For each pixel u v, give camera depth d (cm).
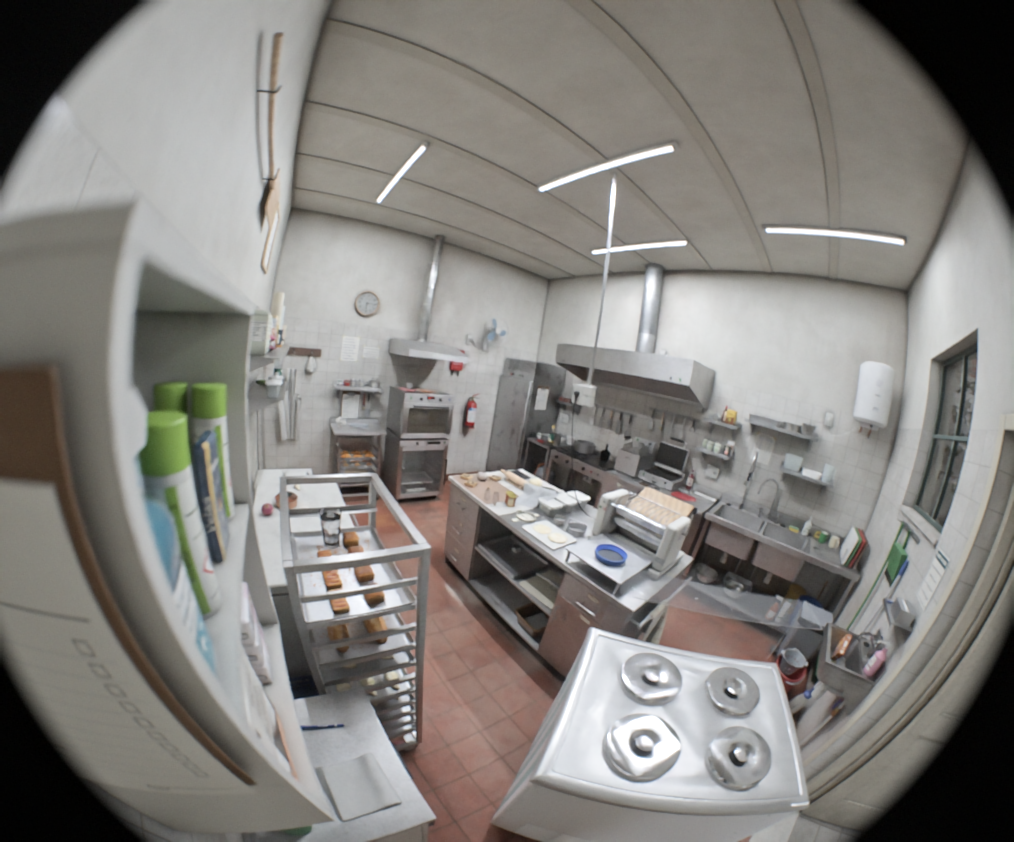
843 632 83.8
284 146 114.3
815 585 187.4
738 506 270.1
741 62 49.4
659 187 176.0
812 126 59.3
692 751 49.4
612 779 45.4
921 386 94.7
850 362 176.4
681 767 44.8
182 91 15.5
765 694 62.8
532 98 115.9
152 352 30.0
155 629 7.3
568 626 157.3
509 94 113.7
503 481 272.3
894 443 137.7
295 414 328.2
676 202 187.9
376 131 150.5
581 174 181.2
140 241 5.9
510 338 487.6
